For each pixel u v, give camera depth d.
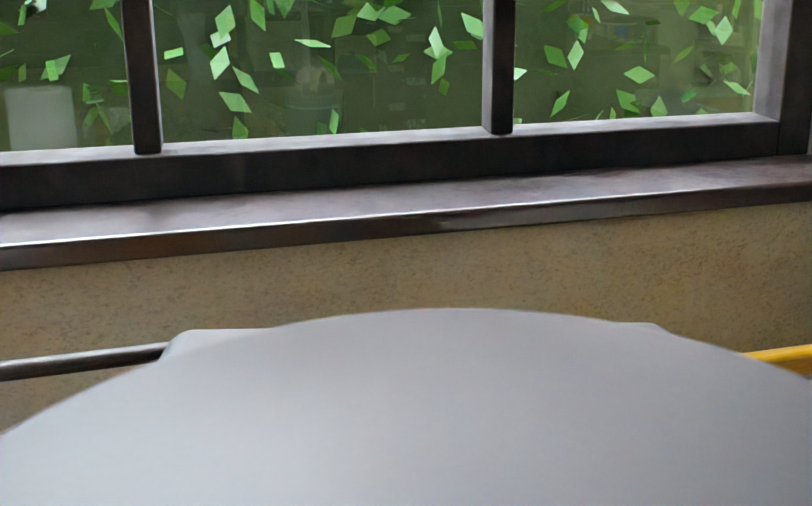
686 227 1.112
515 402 0.050
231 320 0.976
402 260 1.015
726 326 1.169
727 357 0.056
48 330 0.923
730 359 0.056
